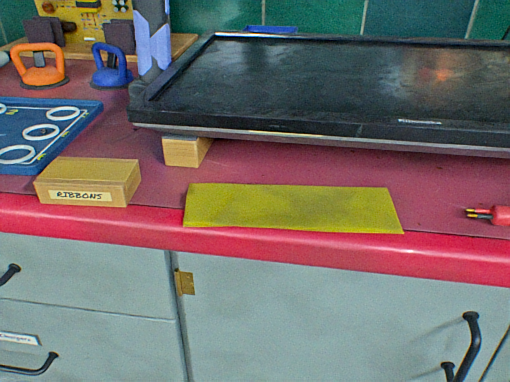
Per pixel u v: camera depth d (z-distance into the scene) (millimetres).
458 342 504
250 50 652
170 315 565
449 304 471
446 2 891
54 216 448
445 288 458
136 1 575
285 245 417
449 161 526
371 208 441
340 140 448
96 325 605
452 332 496
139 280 534
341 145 470
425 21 918
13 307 612
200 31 1006
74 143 569
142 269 521
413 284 462
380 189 471
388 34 945
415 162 524
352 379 579
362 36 689
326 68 582
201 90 518
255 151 549
